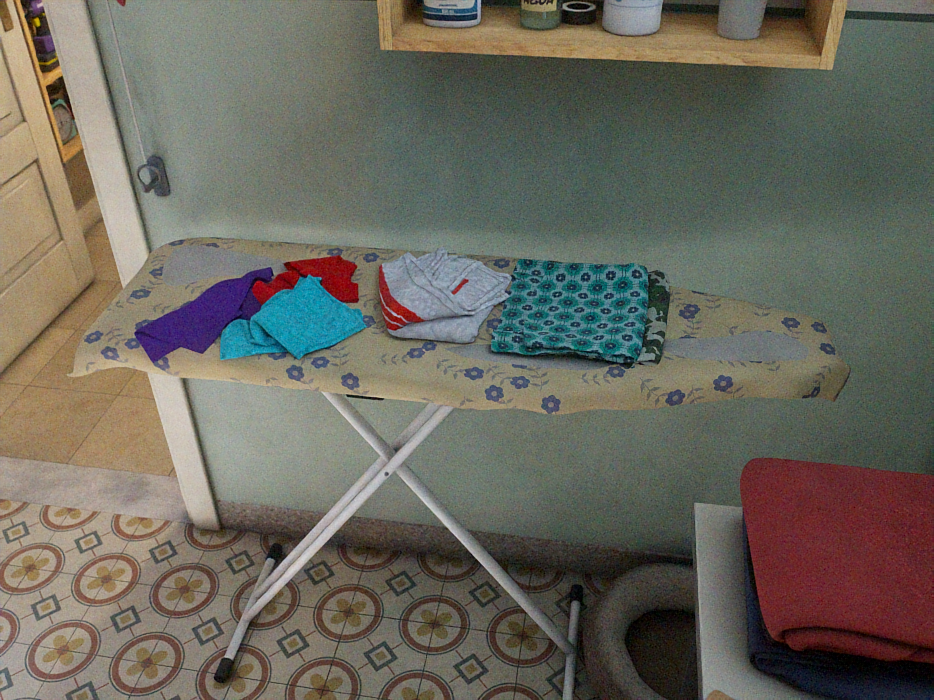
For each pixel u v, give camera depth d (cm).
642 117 143.6
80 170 339.5
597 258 160.5
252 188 163.8
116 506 230.4
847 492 104.9
